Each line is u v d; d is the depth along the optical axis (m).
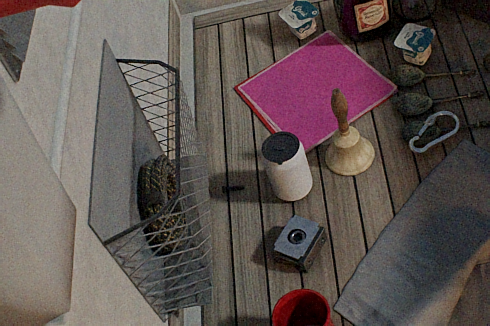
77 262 0.753
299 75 1.358
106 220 0.858
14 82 0.686
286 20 1.391
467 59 1.292
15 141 0.491
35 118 0.721
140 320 0.909
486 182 1.124
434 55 1.317
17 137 0.495
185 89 1.423
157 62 1.000
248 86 1.372
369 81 1.309
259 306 1.095
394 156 1.203
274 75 1.374
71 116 0.822
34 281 0.502
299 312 1.026
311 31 1.414
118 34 1.071
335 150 1.193
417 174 1.171
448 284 1.007
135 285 0.915
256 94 1.355
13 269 0.484
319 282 1.095
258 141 1.292
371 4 1.297
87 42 0.925
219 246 1.179
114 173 0.923
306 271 1.105
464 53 1.302
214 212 1.222
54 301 0.528
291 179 1.145
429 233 1.096
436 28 1.357
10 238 0.462
